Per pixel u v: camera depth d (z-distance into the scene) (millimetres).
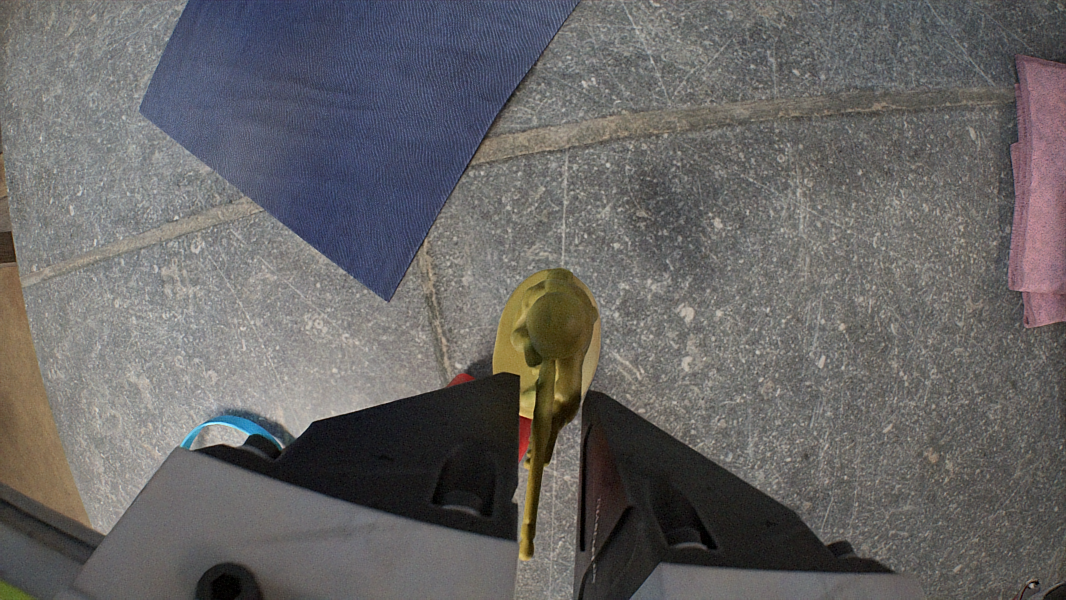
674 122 217
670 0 207
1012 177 190
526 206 233
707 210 220
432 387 253
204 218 261
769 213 216
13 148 284
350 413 73
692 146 217
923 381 214
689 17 207
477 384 101
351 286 252
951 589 226
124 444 302
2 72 277
